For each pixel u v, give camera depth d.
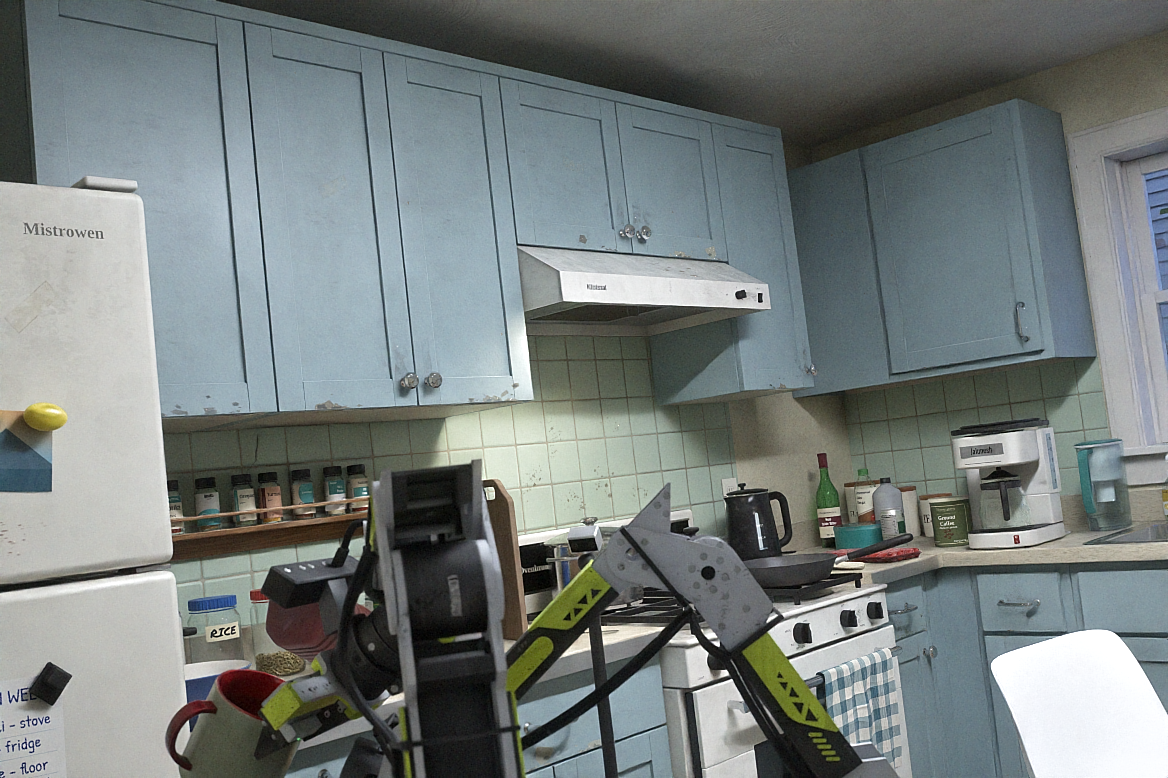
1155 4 2.976
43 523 1.337
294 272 2.141
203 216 2.025
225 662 1.817
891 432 3.842
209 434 2.310
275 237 2.113
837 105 3.573
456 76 2.481
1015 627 2.938
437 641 0.956
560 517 2.959
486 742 0.700
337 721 1.033
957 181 3.316
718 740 2.247
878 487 3.575
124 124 1.943
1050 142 3.320
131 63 1.966
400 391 2.266
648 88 3.214
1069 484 3.421
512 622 2.308
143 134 1.965
